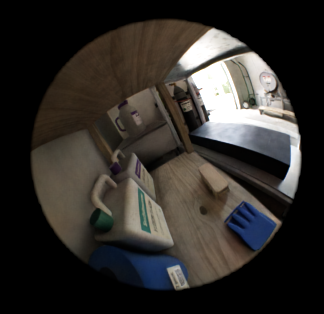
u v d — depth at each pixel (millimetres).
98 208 129
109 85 172
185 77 759
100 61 69
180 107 1012
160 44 90
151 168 1125
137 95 931
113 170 306
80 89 99
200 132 739
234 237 135
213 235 178
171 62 194
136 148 632
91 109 229
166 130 641
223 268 65
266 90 597
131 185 231
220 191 259
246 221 144
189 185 397
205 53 281
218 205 255
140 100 965
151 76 261
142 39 61
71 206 141
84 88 107
